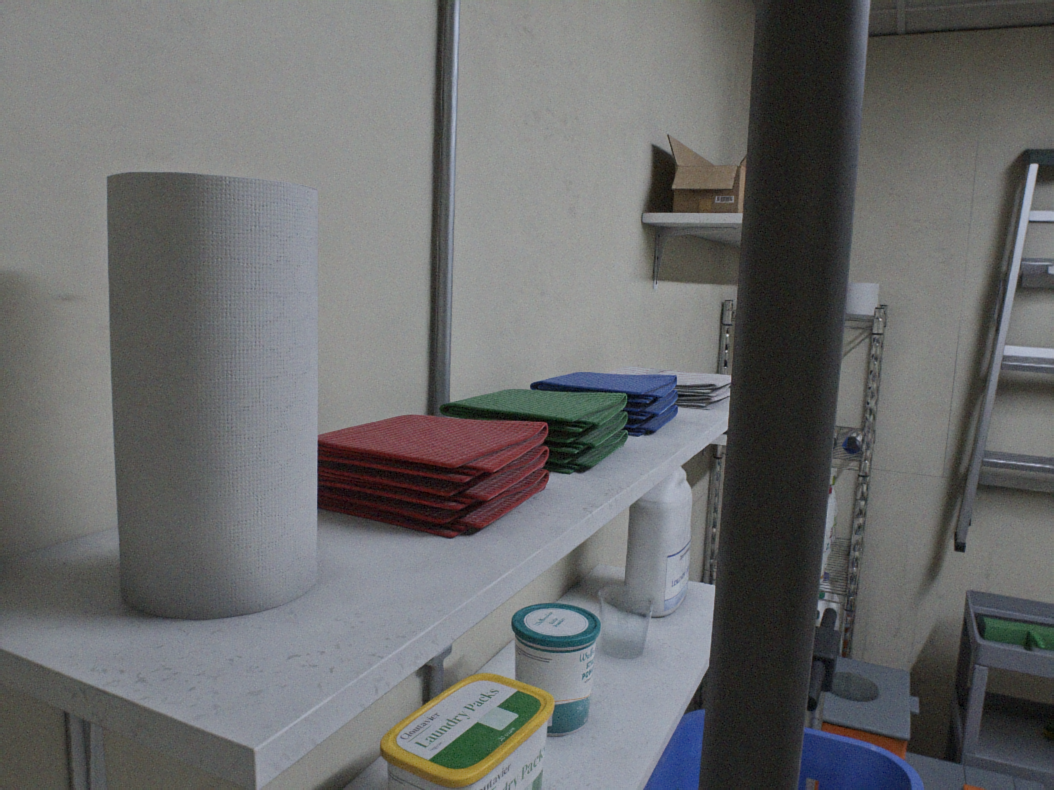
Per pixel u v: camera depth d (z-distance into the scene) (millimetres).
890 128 2662
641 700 1043
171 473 406
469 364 1010
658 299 1756
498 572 503
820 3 138
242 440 412
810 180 142
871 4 2365
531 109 1101
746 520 154
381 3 778
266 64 649
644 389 984
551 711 798
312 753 789
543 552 552
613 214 1442
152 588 417
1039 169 2490
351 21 740
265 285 409
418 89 850
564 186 1229
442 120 883
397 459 590
